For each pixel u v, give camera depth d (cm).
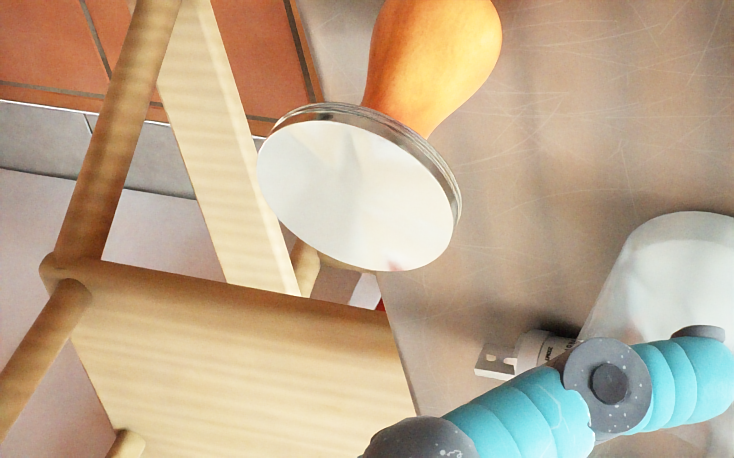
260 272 147.0
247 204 140.3
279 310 100.4
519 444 22.3
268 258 145.0
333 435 107.9
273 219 141.9
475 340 62.7
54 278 106.6
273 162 44.9
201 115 133.8
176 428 115.2
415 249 45.4
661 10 47.4
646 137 51.4
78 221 108.3
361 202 44.7
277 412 108.5
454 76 46.9
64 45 180.4
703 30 47.4
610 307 58.2
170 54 129.6
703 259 54.6
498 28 48.3
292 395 106.2
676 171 52.0
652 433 62.9
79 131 191.0
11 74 187.8
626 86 50.1
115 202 110.8
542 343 59.0
